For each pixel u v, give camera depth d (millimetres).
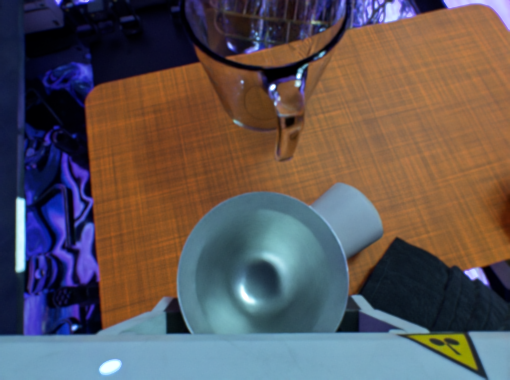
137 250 248
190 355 69
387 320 101
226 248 150
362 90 298
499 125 284
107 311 233
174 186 267
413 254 230
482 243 248
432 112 290
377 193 263
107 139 283
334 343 73
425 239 249
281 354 69
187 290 114
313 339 75
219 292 147
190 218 257
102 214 259
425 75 304
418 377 61
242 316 151
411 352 69
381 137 281
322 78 304
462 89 298
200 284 126
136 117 290
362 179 267
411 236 250
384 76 304
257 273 171
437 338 75
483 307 203
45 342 75
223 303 145
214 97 297
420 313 203
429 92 297
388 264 227
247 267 172
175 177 269
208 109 293
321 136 282
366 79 303
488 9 332
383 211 258
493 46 315
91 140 282
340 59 311
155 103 295
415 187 265
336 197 212
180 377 62
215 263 144
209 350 71
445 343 72
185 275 116
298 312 138
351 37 321
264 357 68
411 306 205
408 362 66
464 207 258
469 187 264
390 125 285
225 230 138
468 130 283
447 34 321
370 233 204
